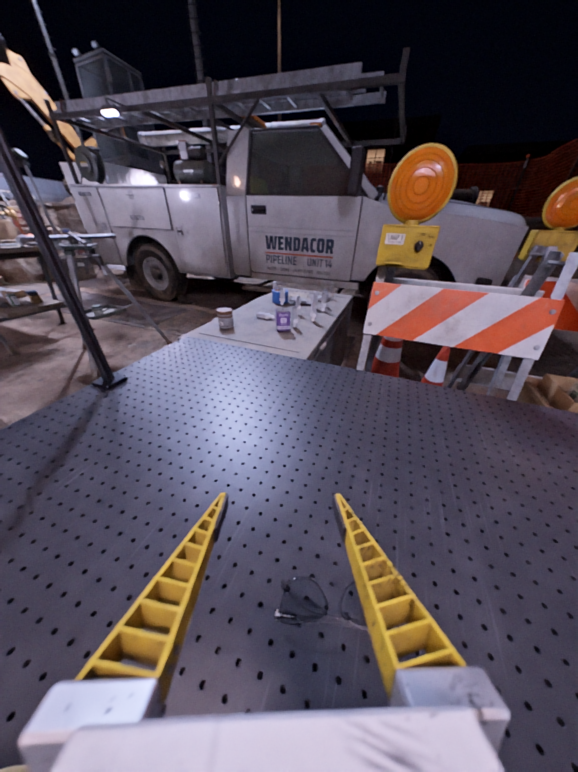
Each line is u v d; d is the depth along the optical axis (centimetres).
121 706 7.3
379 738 5.8
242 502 40.4
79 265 492.2
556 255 82.8
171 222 320.6
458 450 51.5
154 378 70.6
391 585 12.0
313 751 5.6
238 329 122.7
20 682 24.4
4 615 28.3
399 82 199.4
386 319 98.5
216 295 439.2
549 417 61.8
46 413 56.7
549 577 33.2
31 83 535.8
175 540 35.3
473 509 40.8
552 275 467.0
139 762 5.4
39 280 479.8
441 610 29.9
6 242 217.4
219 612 29.0
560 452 52.4
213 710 23.3
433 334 94.6
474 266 238.8
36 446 48.7
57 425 53.7
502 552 35.5
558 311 81.5
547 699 24.6
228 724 5.9
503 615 29.7
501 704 7.8
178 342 91.9
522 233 216.1
